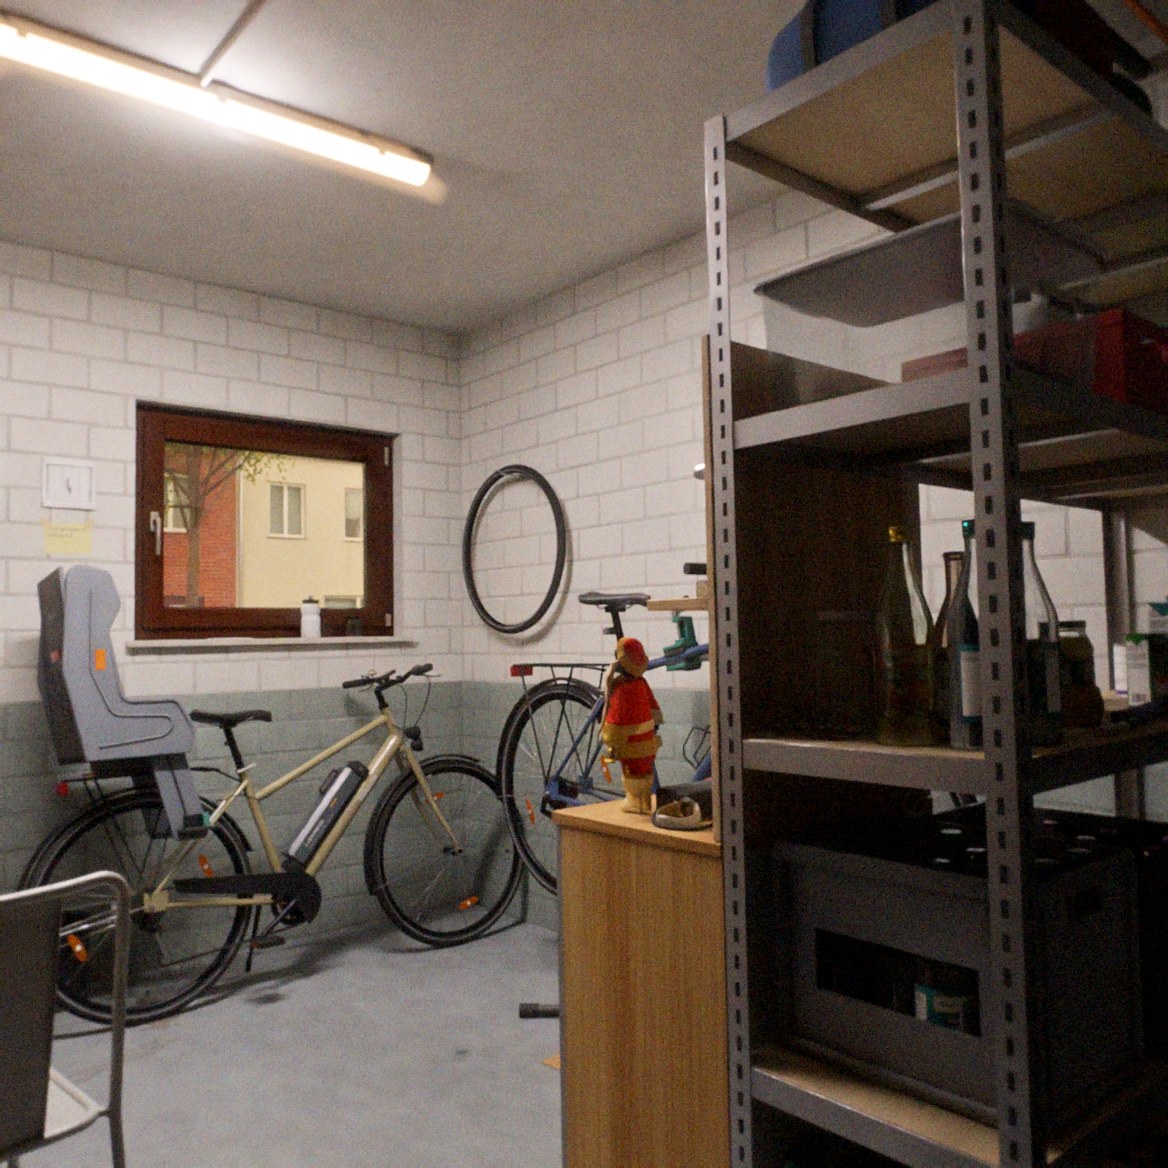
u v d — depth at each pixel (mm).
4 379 3345
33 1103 1444
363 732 3671
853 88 1387
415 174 2815
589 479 3818
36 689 3354
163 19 2186
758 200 3170
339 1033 2944
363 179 2973
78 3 2124
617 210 3226
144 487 3674
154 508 3692
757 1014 1520
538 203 3163
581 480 3855
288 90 2482
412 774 3771
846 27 1376
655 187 3064
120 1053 1541
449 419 4481
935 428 1483
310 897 3393
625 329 3679
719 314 1467
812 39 1416
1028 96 1415
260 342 3930
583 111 2610
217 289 3830
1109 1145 1217
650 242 3496
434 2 2148
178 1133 2357
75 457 3474
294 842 3419
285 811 3891
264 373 3933
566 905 1754
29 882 2913
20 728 3317
